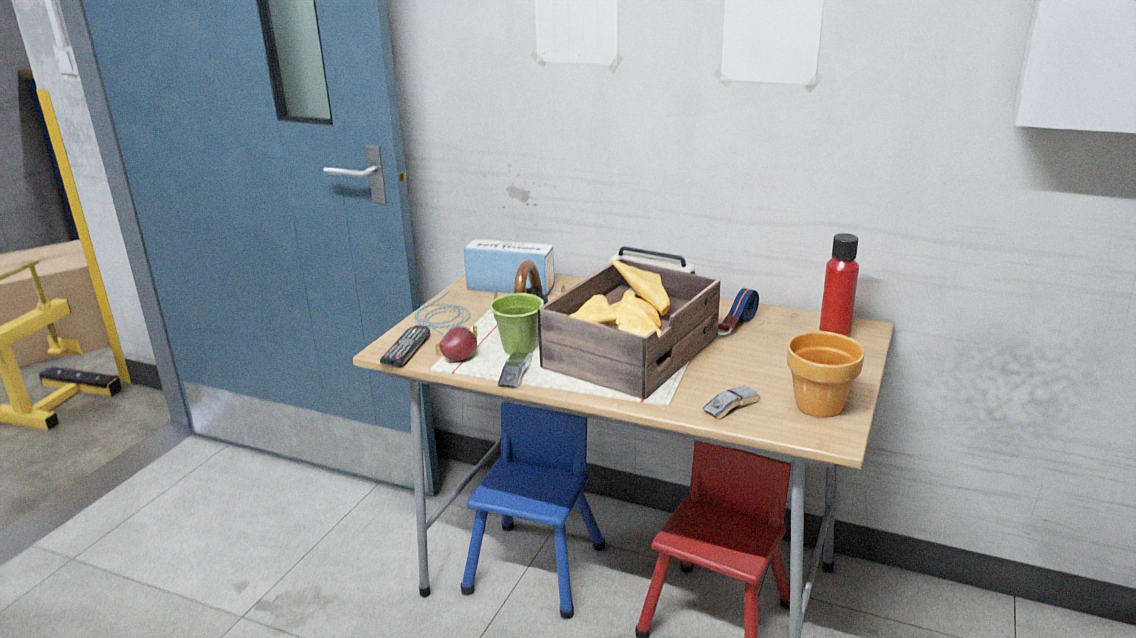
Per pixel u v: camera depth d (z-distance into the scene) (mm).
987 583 2273
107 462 2896
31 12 2770
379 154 2223
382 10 2076
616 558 2419
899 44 1833
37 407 3155
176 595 2335
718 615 2221
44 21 2764
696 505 2172
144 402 3237
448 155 2381
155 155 2542
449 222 2472
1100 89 1597
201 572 2412
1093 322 1909
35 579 2405
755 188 2081
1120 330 1894
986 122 1829
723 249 2178
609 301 2024
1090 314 1905
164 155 2528
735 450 2102
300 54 2435
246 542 2519
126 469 2857
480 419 2735
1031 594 2237
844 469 2300
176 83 2397
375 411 2623
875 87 1885
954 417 2122
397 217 2289
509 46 2179
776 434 1656
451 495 2335
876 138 1927
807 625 2185
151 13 2331
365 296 2448
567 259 2369
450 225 2474
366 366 1969
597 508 2616
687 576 2349
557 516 2147
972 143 1856
